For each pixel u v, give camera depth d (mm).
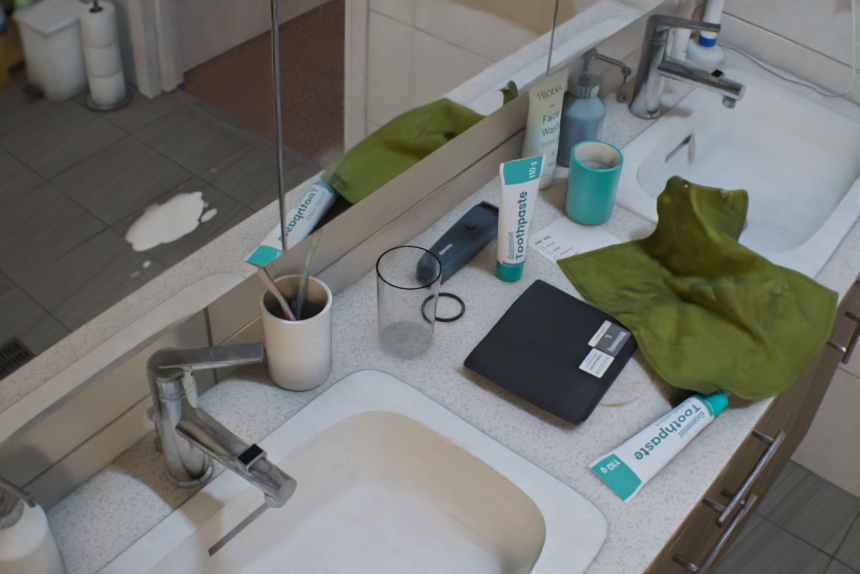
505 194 1157
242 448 895
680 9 1552
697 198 1192
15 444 879
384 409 1070
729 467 1228
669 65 1462
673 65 1459
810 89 1639
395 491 1112
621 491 1010
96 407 952
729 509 1101
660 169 1514
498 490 1025
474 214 1286
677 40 1584
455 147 1276
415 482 1099
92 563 913
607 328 1157
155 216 682
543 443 1056
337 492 1102
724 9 1716
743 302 1164
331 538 1082
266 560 1042
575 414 1063
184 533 938
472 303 1209
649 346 1151
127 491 979
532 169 1153
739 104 1628
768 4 1654
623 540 968
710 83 1430
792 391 1419
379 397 1082
